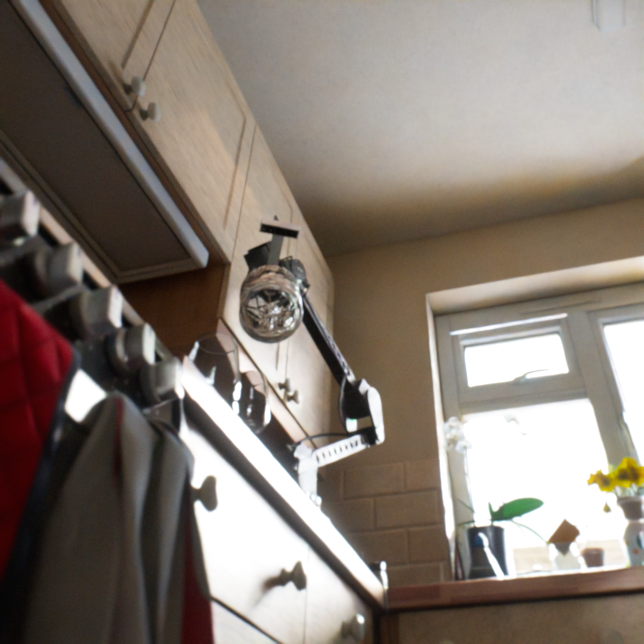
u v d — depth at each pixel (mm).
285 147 2480
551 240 2631
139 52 1417
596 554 1909
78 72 1239
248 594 849
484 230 2761
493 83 2281
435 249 2764
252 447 900
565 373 2409
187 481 552
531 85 2287
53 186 1422
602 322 2525
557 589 1297
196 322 1565
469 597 1329
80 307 566
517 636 1279
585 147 2479
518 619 1298
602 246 2545
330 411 2383
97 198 1446
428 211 2715
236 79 2271
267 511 954
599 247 2545
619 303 2528
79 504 454
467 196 2656
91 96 1265
